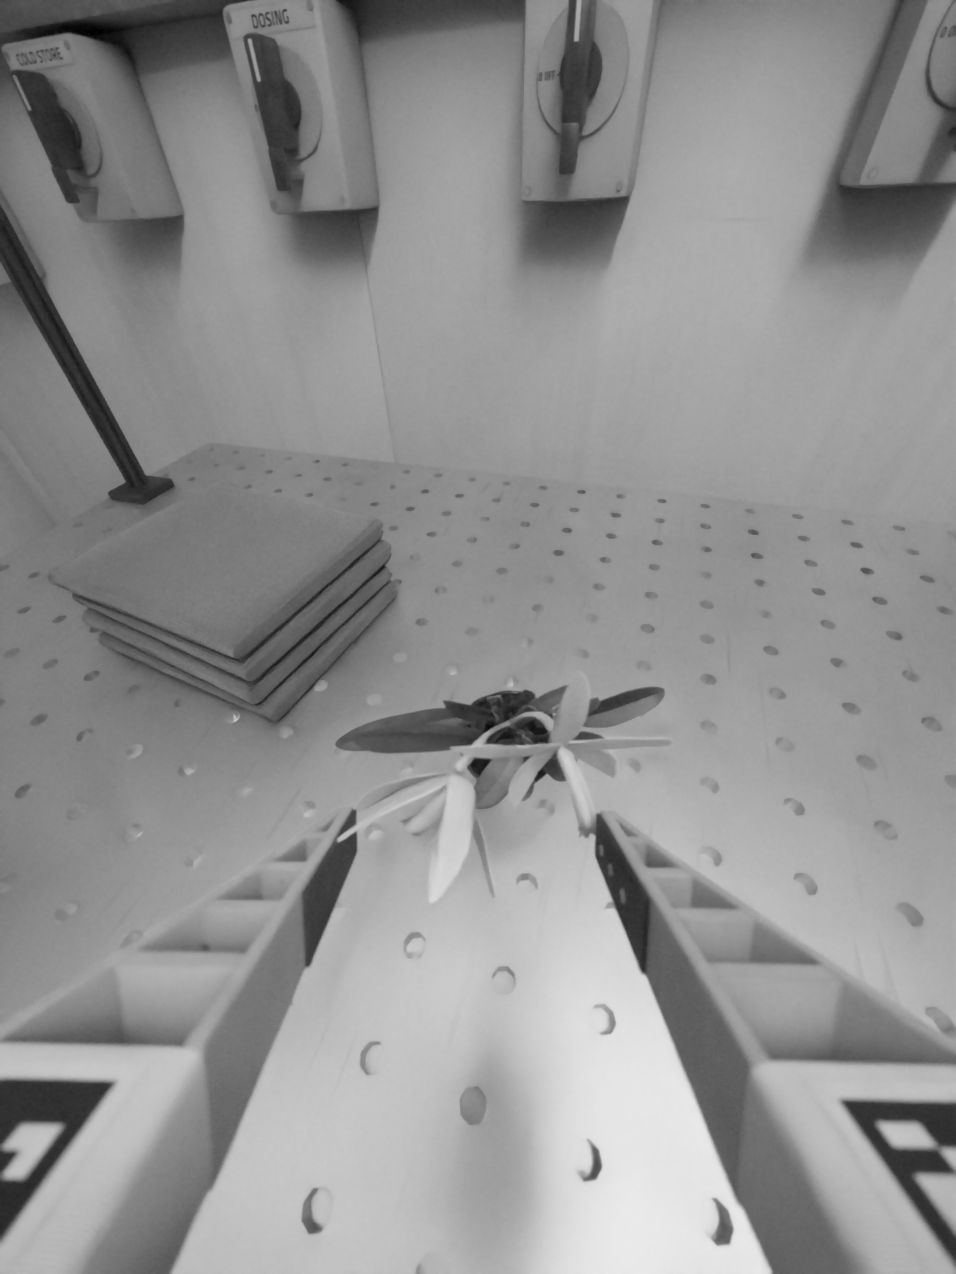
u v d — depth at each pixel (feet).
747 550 1.697
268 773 1.124
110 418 1.999
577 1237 0.614
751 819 0.997
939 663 1.282
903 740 1.117
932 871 0.910
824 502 2.615
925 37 1.397
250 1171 0.667
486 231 2.264
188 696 1.308
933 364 2.107
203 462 2.462
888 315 2.046
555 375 2.591
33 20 2.050
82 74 2.062
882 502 2.530
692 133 1.867
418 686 1.300
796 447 2.479
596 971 0.818
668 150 1.916
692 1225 0.617
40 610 1.615
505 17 1.813
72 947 0.877
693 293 2.189
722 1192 0.635
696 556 1.683
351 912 0.900
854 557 1.640
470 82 1.954
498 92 1.949
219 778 1.120
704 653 1.344
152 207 2.421
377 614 1.495
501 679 1.306
